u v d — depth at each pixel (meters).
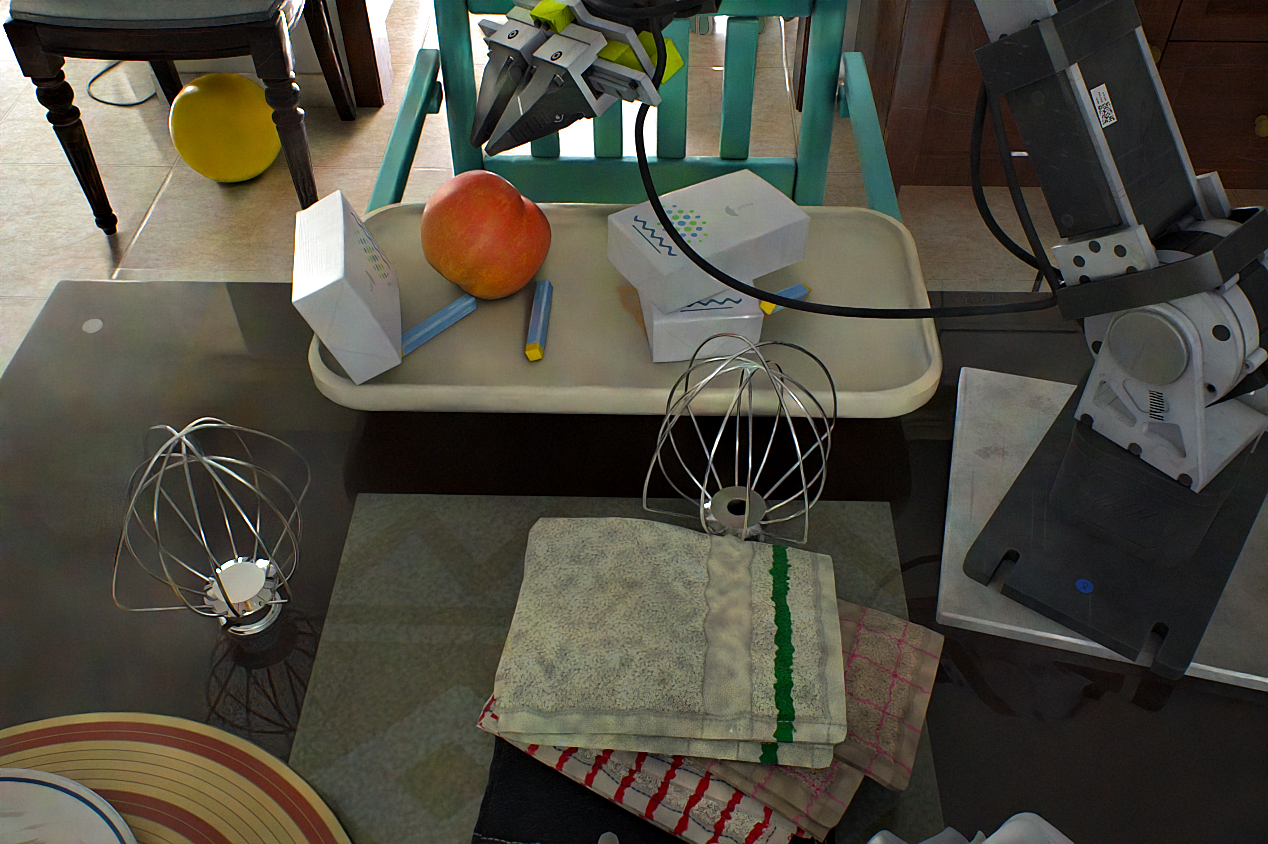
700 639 0.580
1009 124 1.989
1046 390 0.771
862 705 0.579
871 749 0.562
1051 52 0.548
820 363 0.621
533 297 0.776
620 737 0.560
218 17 1.833
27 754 0.593
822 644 0.580
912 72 1.922
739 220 0.720
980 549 0.664
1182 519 0.626
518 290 0.757
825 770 0.552
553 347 0.741
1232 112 1.962
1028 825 0.526
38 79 1.928
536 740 0.566
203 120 2.134
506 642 0.606
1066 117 0.558
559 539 0.628
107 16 1.826
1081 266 0.591
